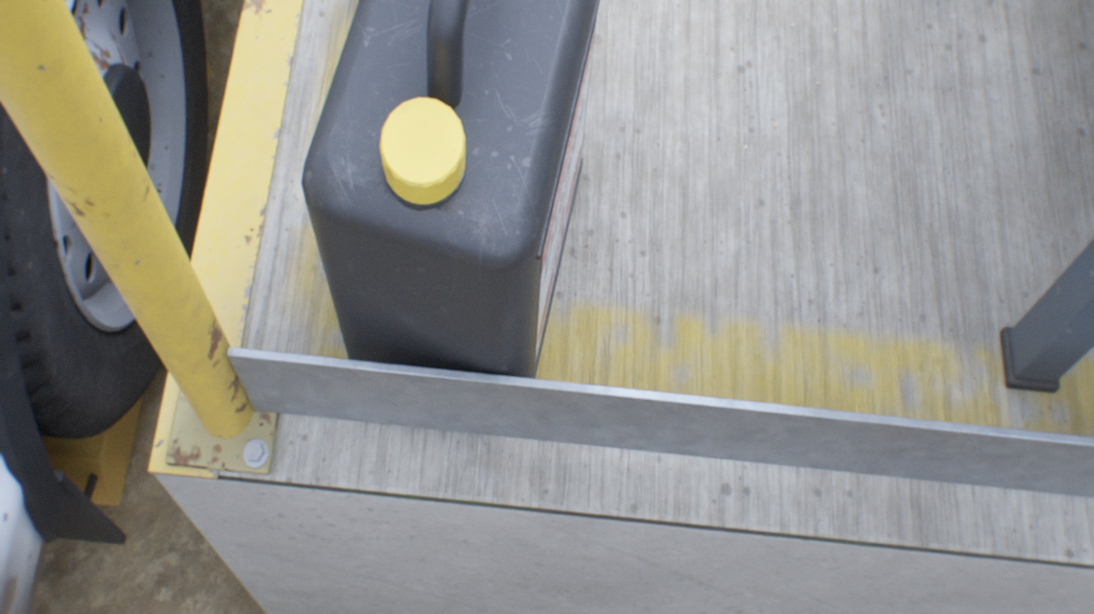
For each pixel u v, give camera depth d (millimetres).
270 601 1241
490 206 668
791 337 947
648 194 993
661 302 953
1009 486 881
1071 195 1017
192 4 1517
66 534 1352
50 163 550
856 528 885
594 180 996
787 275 969
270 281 941
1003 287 976
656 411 811
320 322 928
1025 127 1044
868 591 995
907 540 883
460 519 910
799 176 1009
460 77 679
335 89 699
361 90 695
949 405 930
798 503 890
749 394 924
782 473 899
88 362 1246
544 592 1099
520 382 792
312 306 934
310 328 926
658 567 985
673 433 845
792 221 991
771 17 1078
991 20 1091
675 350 936
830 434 820
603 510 880
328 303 936
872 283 971
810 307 959
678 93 1037
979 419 927
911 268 979
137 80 1335
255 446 866
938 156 1026
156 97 1504
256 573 1132
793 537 882
